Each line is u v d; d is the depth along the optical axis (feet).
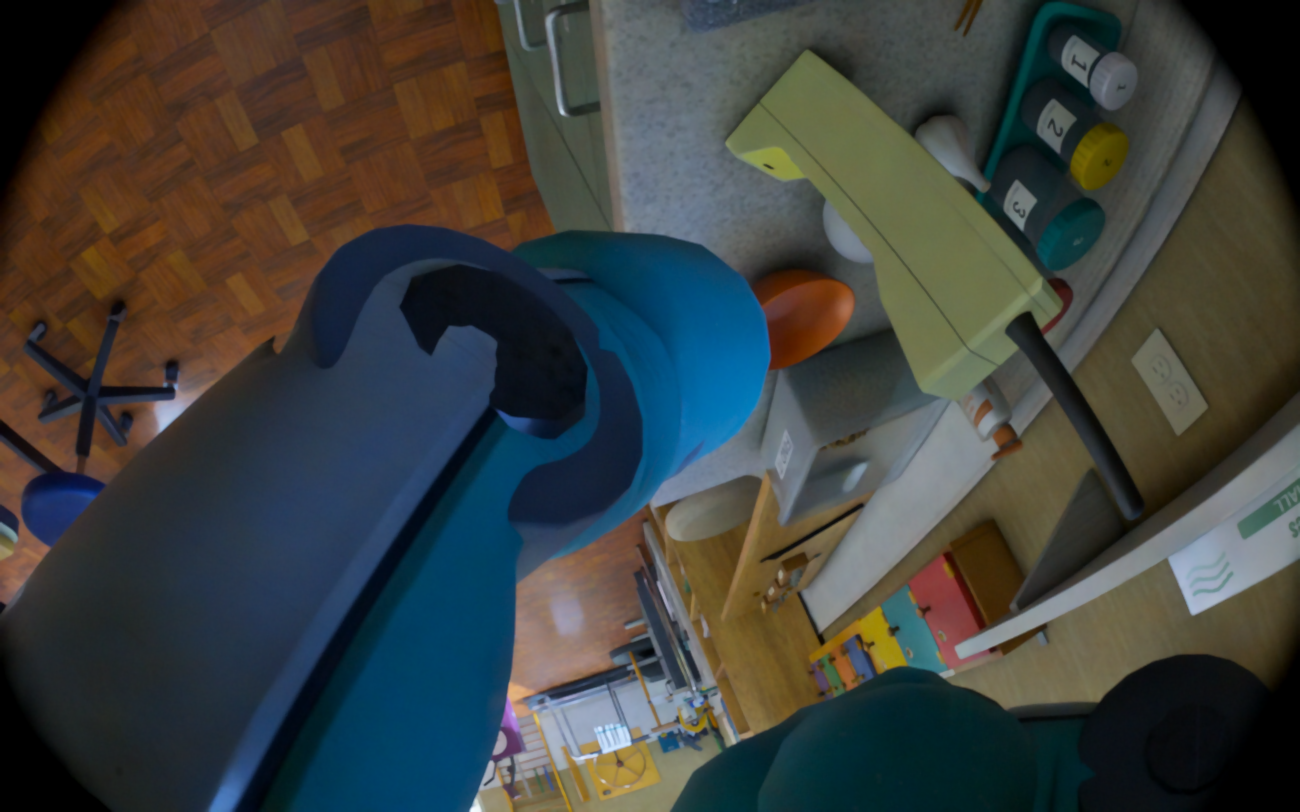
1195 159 1.230
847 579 5.875
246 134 3.153
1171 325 1.648
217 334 4.415
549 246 0.179
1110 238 1.699
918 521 4.155
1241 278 1.235
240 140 3.164
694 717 15.711
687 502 6.232
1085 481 2.295
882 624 4.335
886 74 1.215
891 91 1.266
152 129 2.685
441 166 4.126
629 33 0.974
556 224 3.665
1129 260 1.739
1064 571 2.112
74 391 3.508
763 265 1.703
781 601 6.318
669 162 1.284
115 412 4.416
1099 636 2.447
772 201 1.493
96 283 3.307
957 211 0.875
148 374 4.320
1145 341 1.812
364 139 3.653
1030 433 2.738
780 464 2.471
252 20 2.495
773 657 7.187
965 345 0.871
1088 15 1.015
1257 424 1.312
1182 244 1.464
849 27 1.075
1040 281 0.774
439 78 3.499
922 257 0.927
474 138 4.033
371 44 3.064
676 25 0.985
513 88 3.792
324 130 3.443
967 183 1.656
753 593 6.270
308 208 3.907
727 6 0.907
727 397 0.198
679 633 12.542
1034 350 0.811
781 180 1.358
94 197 2.764
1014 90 1.243
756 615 7.458
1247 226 1.130
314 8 2.653
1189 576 1.119
